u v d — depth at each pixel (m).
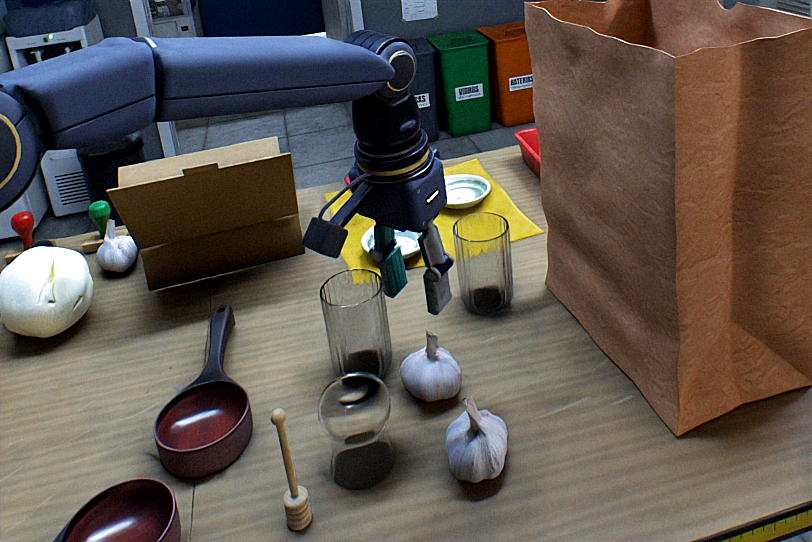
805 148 0.596
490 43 3.629
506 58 3.584
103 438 0.698
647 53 0.560
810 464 0.588
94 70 0.375
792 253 0.629
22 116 0.351
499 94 3.658
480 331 0.793
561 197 0.764
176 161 0.841
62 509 0.623
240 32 5.540
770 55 0.577
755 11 0.652
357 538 0.567
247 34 5.557
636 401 0.673
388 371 0.747
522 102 3.677
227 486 0.628
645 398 0.675
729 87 0.570
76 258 0.880
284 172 0.881
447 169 1.202
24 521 0.615
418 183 0.581
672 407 0.632
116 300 0.928
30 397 0.766
